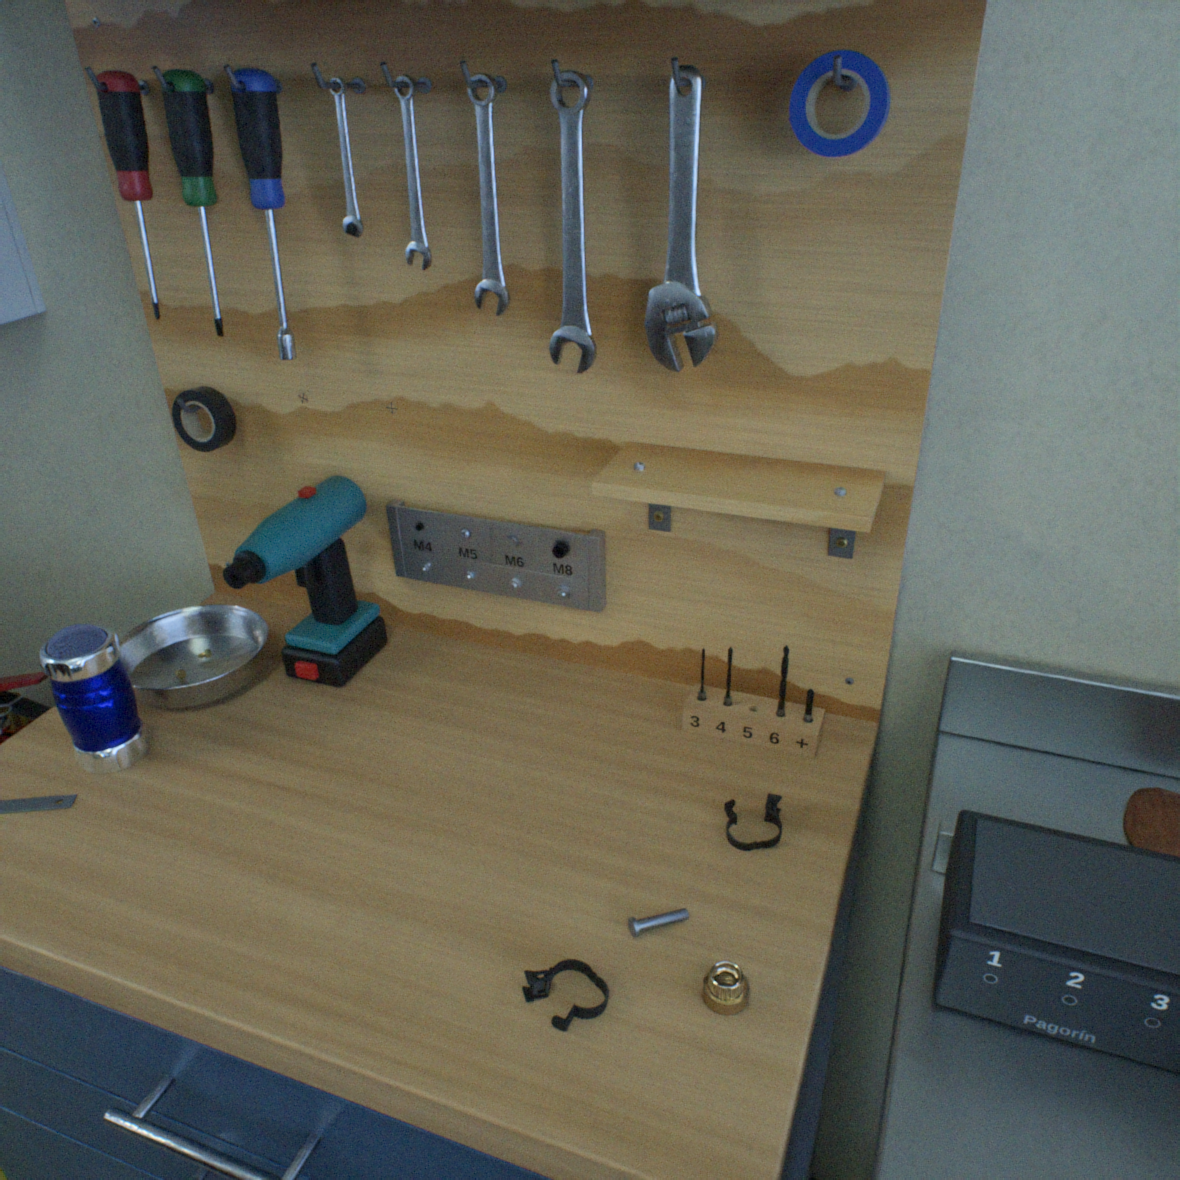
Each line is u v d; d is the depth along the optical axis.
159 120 0.866
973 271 0.723
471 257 0.820
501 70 0.738
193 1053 0.689
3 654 1.434
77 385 1.116
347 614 0.978
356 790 0.834
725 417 0.806
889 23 0.635
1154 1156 0.552
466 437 0.909
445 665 0.994
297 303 0.905
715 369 0.790
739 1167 0.552
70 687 0.815
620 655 0.966
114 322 1.050
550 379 0.848
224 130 0.847
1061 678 0.815
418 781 0.842
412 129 0.752
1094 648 0.828
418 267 0.843
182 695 0.911
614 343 0.811
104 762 0.852
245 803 0.824
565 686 0.957
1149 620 0.800
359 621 0.979
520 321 0.832
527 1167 0.591
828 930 0.694
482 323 0.846
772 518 0.733
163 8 0.813
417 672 0.984
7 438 1.203
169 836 0.792
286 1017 0.644
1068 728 0.834
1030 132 0.669
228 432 0.967
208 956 0.688
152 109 0.863
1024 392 0.751
